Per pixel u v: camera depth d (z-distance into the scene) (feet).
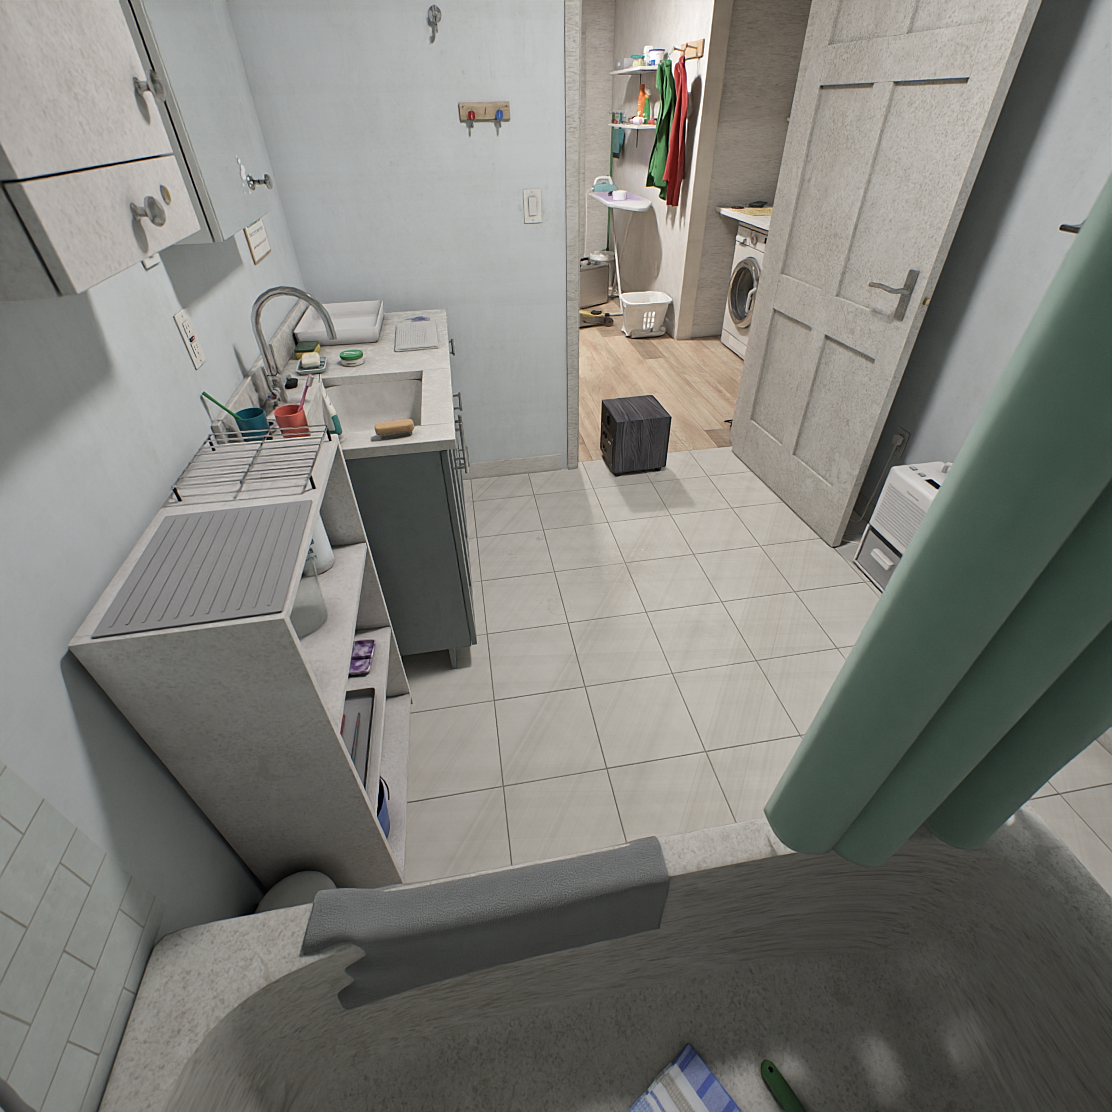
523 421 9.192
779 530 8.351
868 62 6.067
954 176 5.349
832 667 6.319
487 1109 3.283
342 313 7.410
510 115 6.748
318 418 5.459
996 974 3.311
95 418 2.971
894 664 2.082
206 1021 2.645
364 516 4.988
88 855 2.551
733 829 3.298
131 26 3.164
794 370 8.193
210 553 3.001
